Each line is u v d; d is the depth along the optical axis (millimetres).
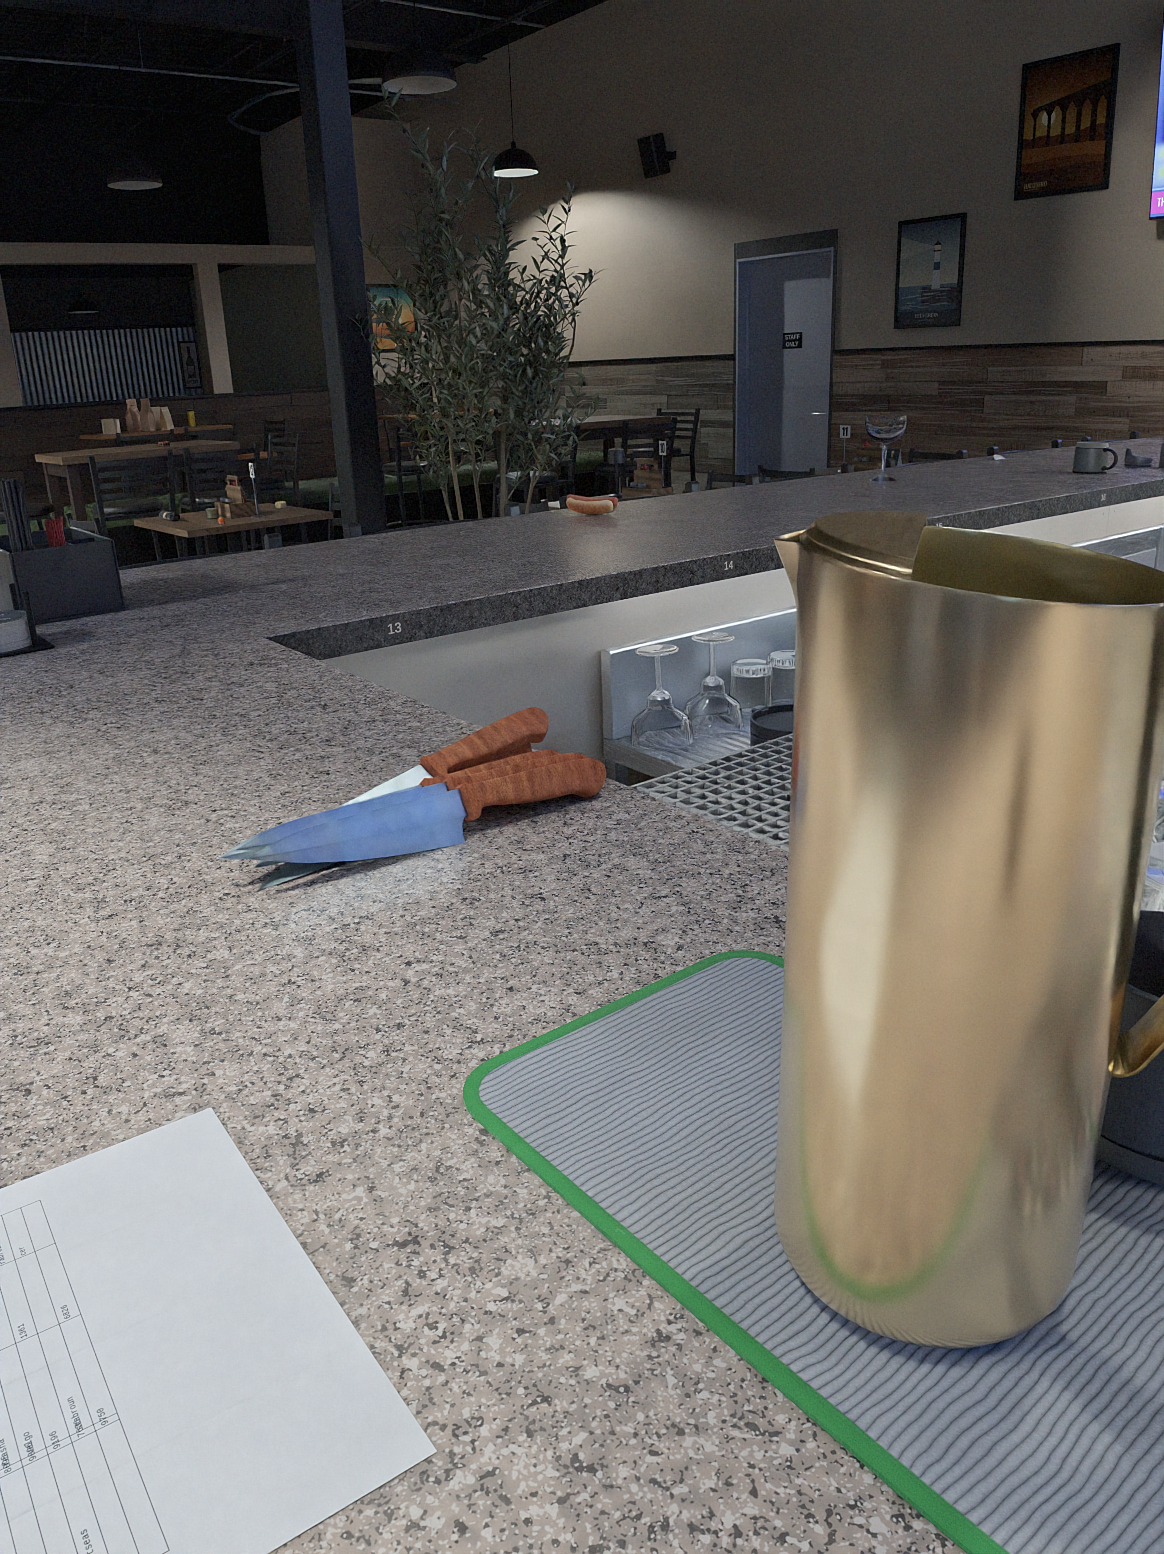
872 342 7572
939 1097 303
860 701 281
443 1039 529
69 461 6266
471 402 3468
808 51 7365
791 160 7713
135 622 1502
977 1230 316
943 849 278
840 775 293
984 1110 301
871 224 7336
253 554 2051
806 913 321
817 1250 349
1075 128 6091
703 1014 536
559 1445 323
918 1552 286
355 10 8835
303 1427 330
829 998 317
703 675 1994
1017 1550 282
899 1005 299
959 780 270
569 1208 418
